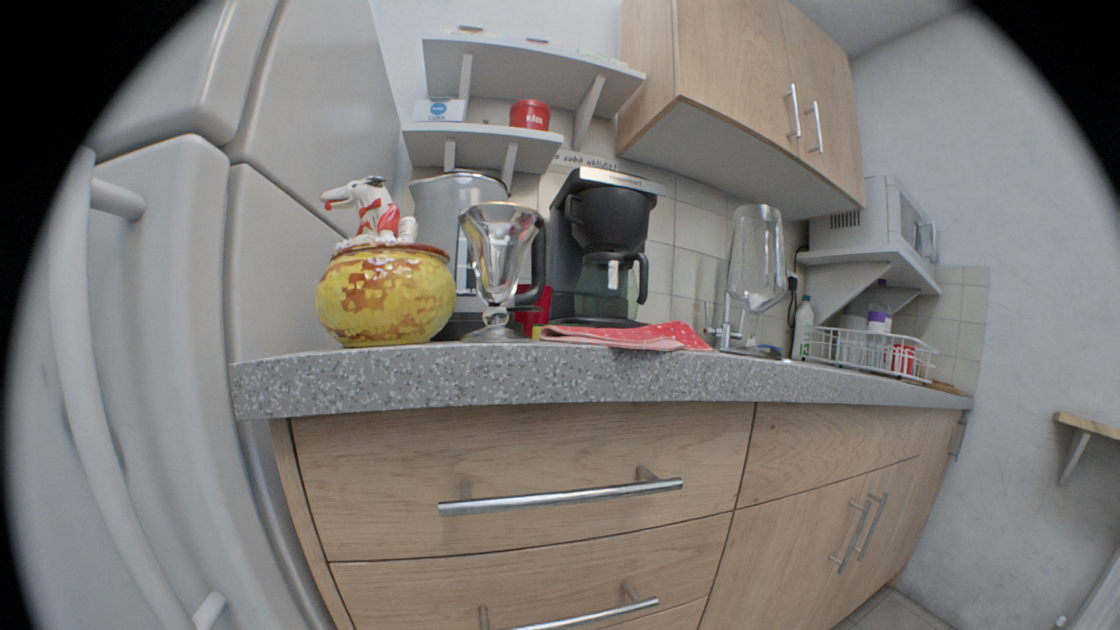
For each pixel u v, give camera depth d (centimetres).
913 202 64.1
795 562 50.0
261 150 13.6
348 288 18.7
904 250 63.5
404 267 20.4
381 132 39.1
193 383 12.6
